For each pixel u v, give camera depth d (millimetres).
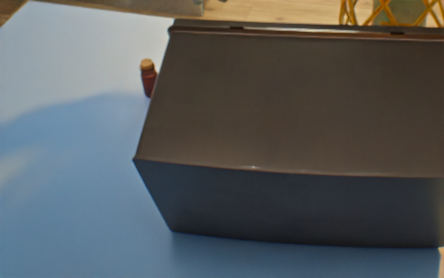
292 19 2190
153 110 468
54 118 712
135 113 717
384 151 417
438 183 400
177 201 482
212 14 2256
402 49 493
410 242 494
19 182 609
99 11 951
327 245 518
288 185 428
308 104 459
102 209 576
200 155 431
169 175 444
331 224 477
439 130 425
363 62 486
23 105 736
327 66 487
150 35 878
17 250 520
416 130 428
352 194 427
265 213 475
